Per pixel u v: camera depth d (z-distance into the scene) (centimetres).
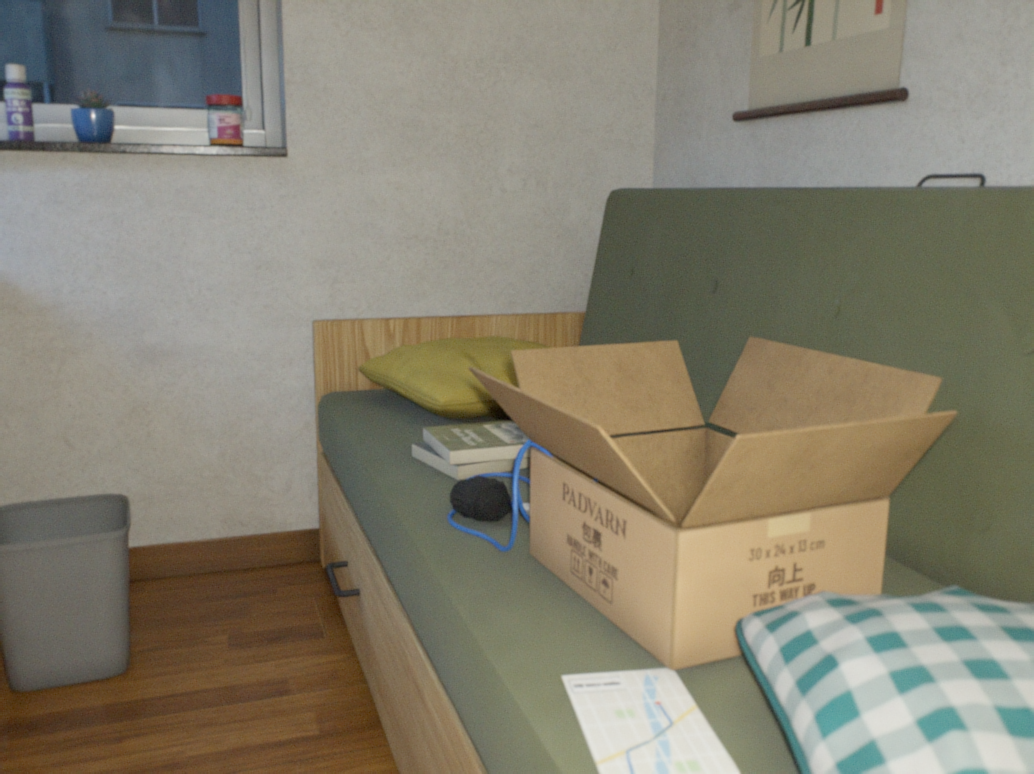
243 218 196.3
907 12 142.8
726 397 114.8
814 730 60.2
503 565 106.0
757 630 74.5
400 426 168.5
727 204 161.7
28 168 181.8
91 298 189.9
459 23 202.7
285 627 182.7
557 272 221.3
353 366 204.4
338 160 200.2
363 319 204.0
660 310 179.6
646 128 221.4
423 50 201.4
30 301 186.4
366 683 162.2
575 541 98.0
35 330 187.7
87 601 158.0
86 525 175.7
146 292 193.0
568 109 214.3
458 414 167.2
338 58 196.1
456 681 95.3
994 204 108.3
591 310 209.4
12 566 152.1
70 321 189.5
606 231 206.8
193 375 199.2
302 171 198.2
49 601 155.6
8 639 155.3
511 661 84.9
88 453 195.5
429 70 202.6
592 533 94.3
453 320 209.6
